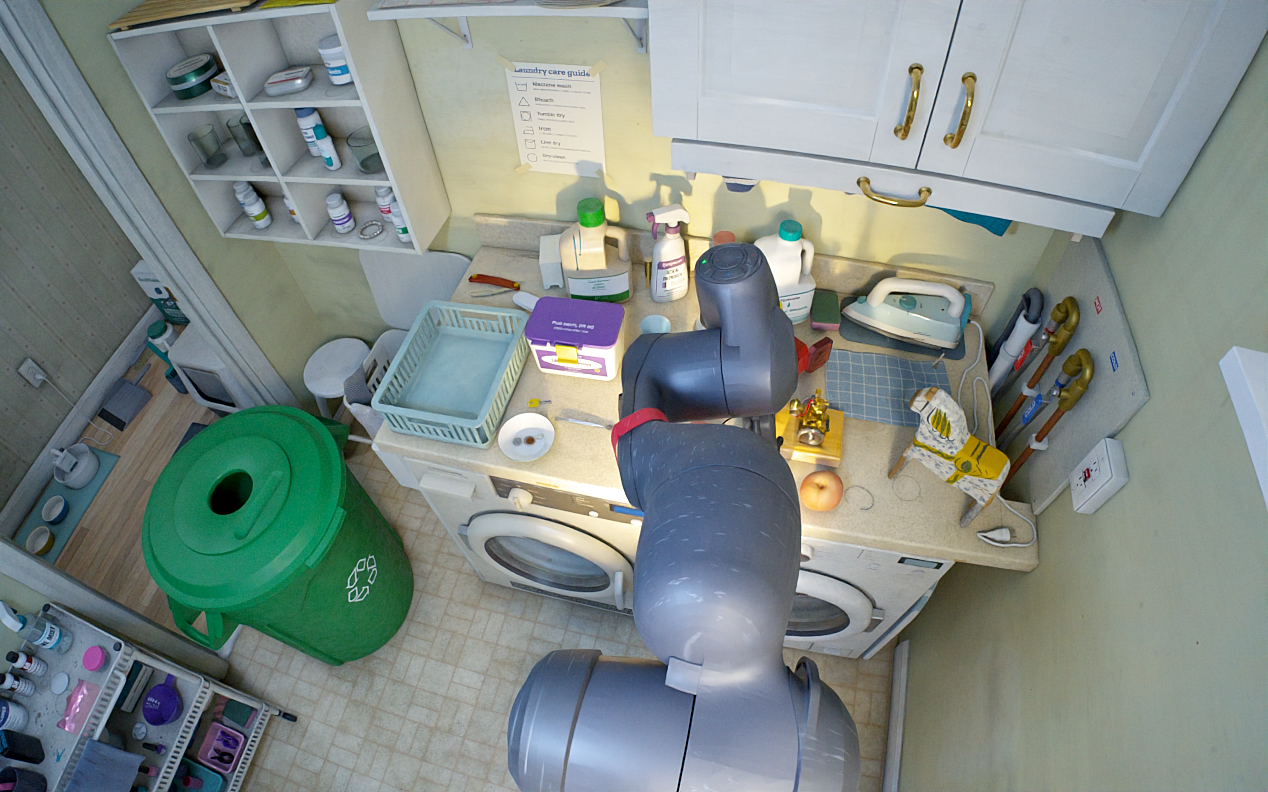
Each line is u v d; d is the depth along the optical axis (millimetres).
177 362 2216
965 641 1358
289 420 1593
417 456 1328
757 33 792
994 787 1028
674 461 446
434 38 1228
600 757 330
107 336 2616
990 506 1158
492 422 1334
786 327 642
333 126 1465
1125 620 776
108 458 2438
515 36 1192
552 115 1325
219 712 1692
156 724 1349
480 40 1214
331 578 1547
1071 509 1005
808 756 323
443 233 1700
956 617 1449
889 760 1635
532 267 1616
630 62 1189
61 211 2258
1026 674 1033
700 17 793
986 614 1277
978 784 1095
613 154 1376
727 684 349
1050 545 1057
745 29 792
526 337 1310
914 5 704
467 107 1355
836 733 334
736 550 356
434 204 1526
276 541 1386
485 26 1186
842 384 1349
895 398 1320
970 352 1385
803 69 817
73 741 1081
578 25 1147
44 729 1092
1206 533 644
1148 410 817
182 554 1369
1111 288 947
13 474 2207
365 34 1122
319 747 1759
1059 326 1106
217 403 2367
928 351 1388
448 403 1369
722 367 625
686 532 370
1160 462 768
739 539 362
